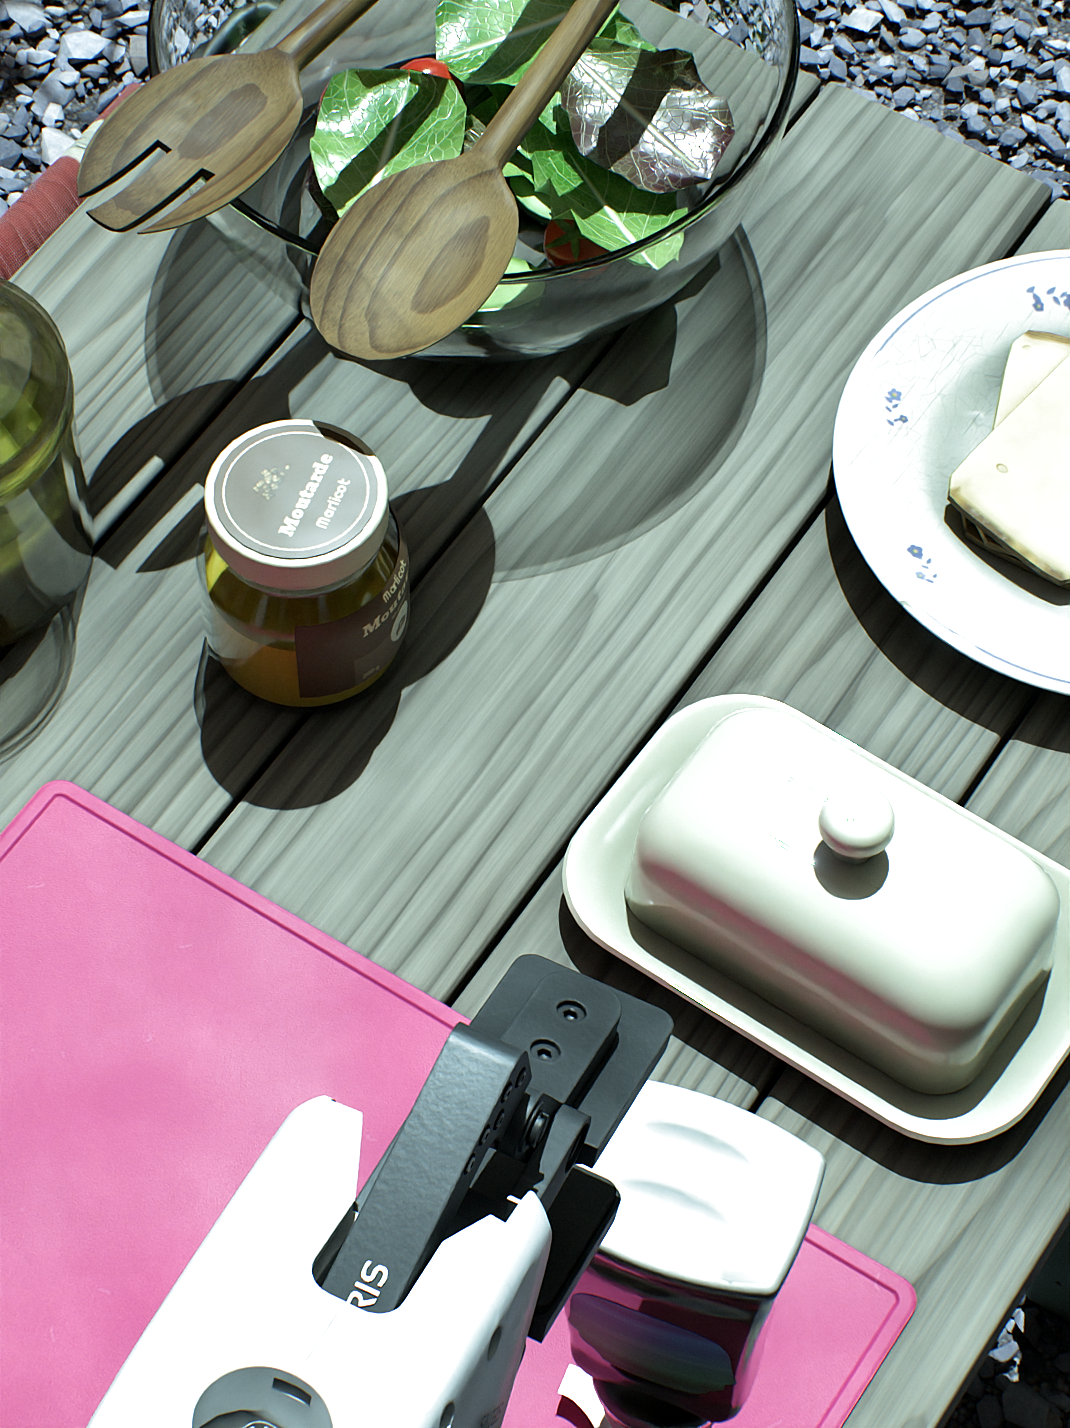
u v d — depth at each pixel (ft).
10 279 3.918
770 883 3.287
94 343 3.866
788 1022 3.376
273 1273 1.645
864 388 3.759
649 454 3.789
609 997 1.941
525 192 3.933
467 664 3.633
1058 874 3.441
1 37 7.547
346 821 3.525
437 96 3.851
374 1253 1.675
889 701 3.616
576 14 3.654
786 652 3.648
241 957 3.432
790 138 4.048
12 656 3.634
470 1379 1.651
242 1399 1.613
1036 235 3.972
